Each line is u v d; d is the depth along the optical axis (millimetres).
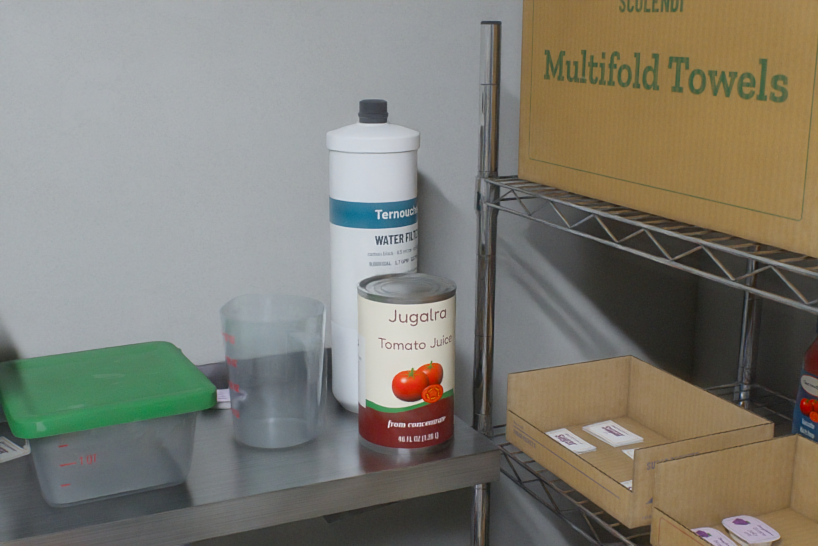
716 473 1024
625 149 1010
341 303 1204
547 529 1582
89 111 1174
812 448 1042
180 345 1278
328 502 1061
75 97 1165
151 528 987
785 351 1447
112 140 1192
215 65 1222
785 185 825
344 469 1083
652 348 1591
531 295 1478
